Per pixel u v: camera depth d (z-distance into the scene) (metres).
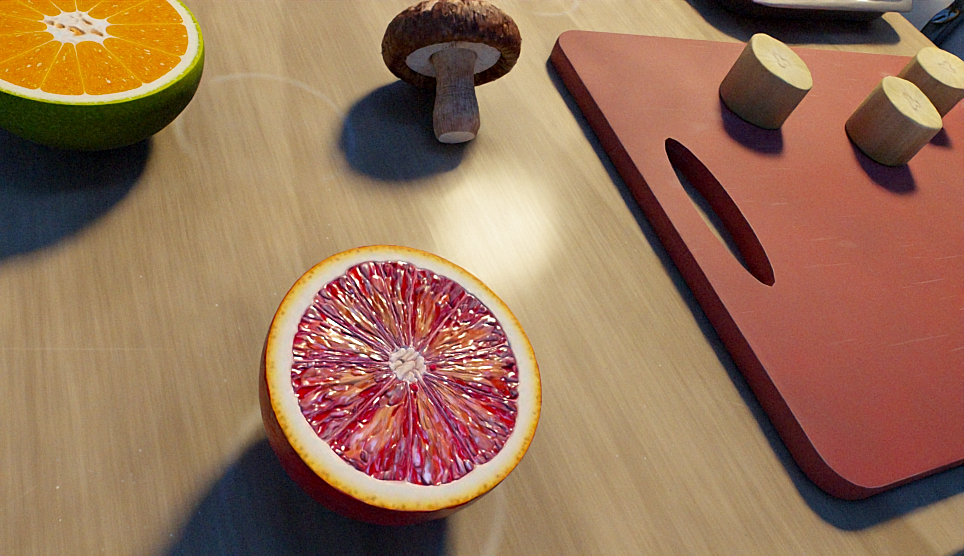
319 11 0.335
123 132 0.219
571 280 0.275
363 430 0.162
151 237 0.228
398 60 0.288
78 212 0.226
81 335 0.201
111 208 0.230
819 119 0.398
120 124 0.216
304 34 0.320
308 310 0.172
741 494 0.237
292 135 0.277
